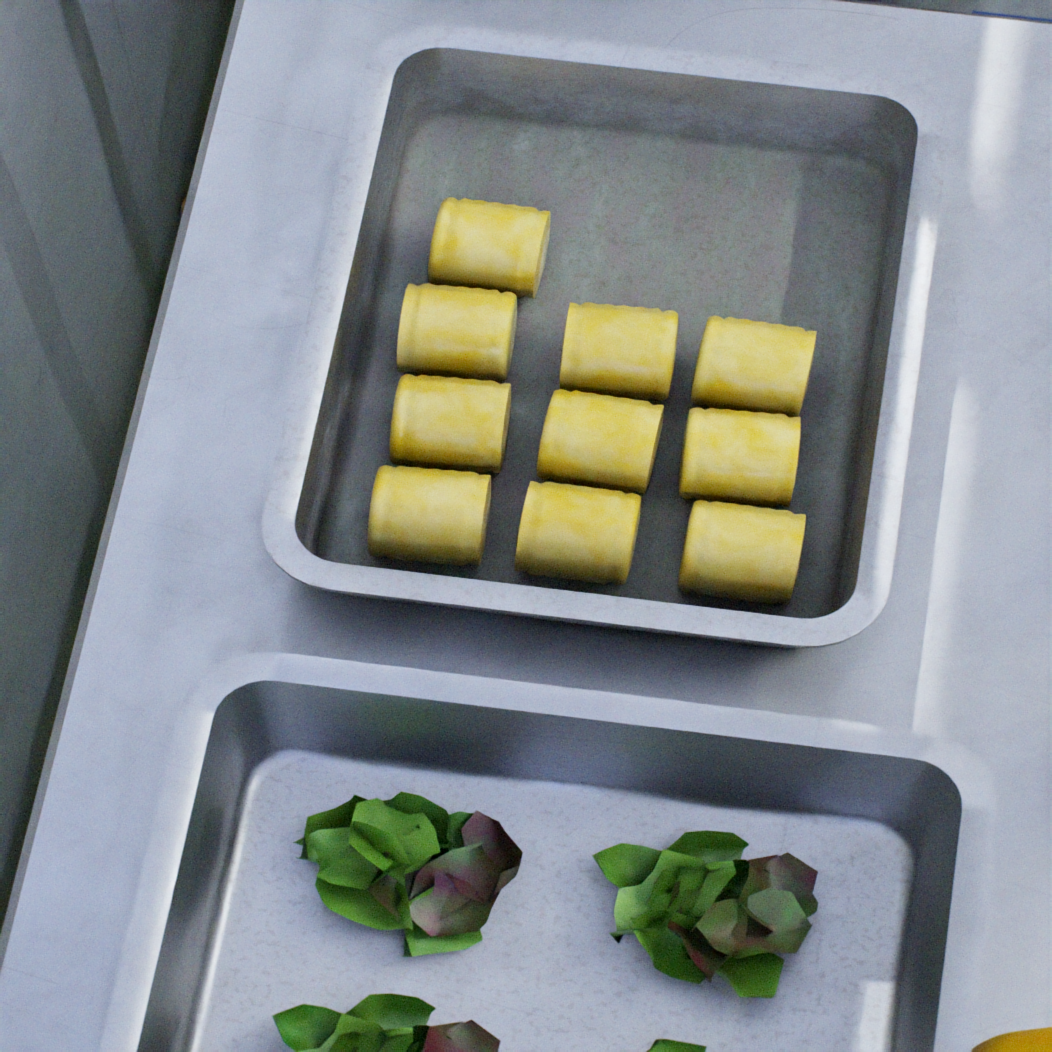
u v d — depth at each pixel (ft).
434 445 4.323
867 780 4.047
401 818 4.154
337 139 4.691
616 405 4.328
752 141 4.657
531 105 4.643
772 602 4.284
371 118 4.464
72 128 6.341
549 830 4.218
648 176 4.661
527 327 4.550
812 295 4.574
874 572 4.160
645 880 4.117
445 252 4.444
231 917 4.165
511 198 4.644
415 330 4.376
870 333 4.530
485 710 3.974
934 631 4.348
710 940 4.051
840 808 4.189
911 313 4.330
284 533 4.183
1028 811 4.235
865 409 4.426
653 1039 4.094
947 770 3.921
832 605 4.345
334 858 4.137
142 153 7.161
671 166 4.669
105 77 6.597
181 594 4.370
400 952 4.144
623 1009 4.112
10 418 6.293
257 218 4.632
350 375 4.466
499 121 4.692
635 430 4.300
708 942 4.039
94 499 7.333
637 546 4.400
